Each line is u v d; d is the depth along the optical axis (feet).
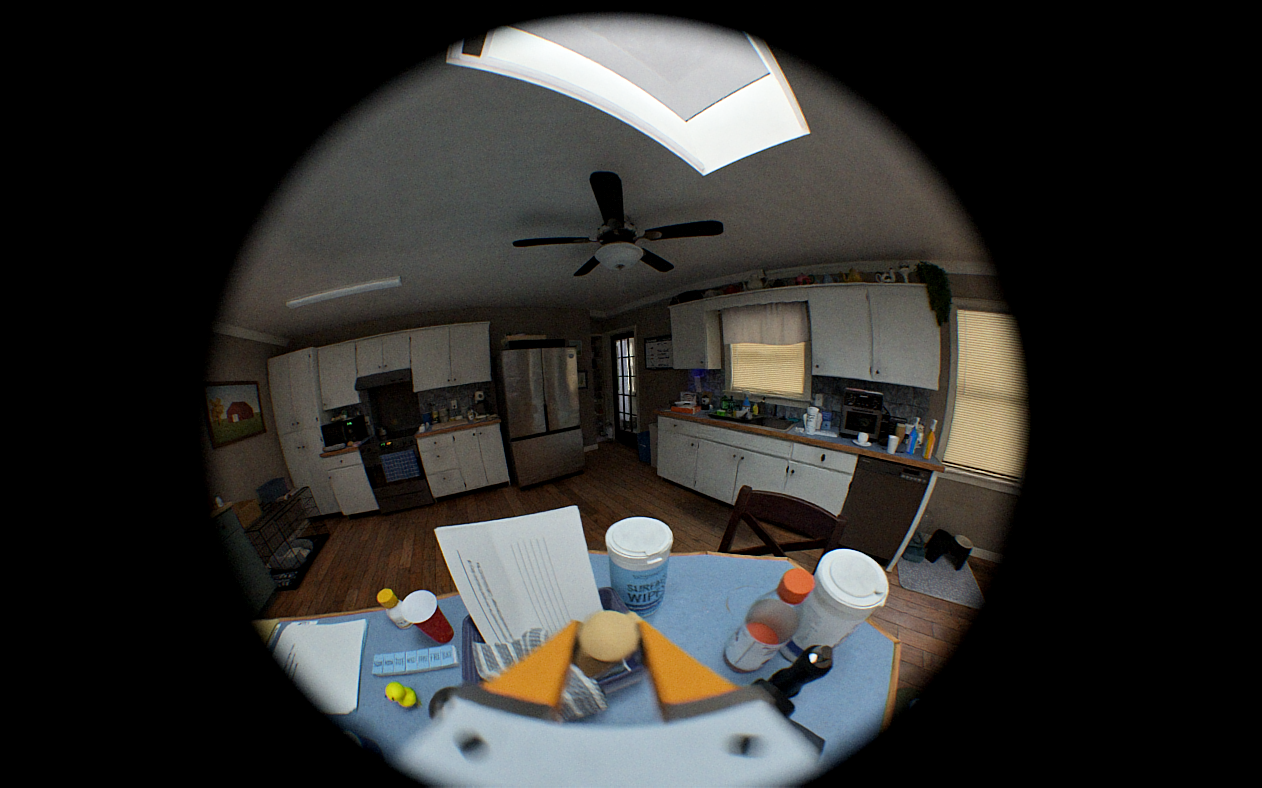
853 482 3.461
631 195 2.973
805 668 0.376
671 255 5.621
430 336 7.038
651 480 9.567
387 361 6.108
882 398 3.030
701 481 7.481
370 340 5.466
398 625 0.738
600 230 3.671
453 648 0.742
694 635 0.985
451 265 4.506
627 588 1.113
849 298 3.369
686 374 9.734
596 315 12.463
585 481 9.759
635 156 1.946
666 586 1.446
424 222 2.443
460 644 0.819
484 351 8.532
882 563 2.571
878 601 0.369
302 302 2.111
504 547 0.916
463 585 0.798
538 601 0.927
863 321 3.242
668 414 8.163
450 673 0.597
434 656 0.634
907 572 1.917
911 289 1.896
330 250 1.593
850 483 3.561
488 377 8.836
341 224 1.274
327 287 2.495
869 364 3.379
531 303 9.748
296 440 3.477
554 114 1.077
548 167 2.063
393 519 5.783
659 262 5.034
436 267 4.315
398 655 0.529
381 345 5.817
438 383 7.603
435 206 2.162
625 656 0.250
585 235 4.465
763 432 5.412
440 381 7.641
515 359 7.797
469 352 8.162
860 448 3.281
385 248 2.580
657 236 3.676
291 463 3.293
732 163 1.788
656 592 1.142
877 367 3.207
